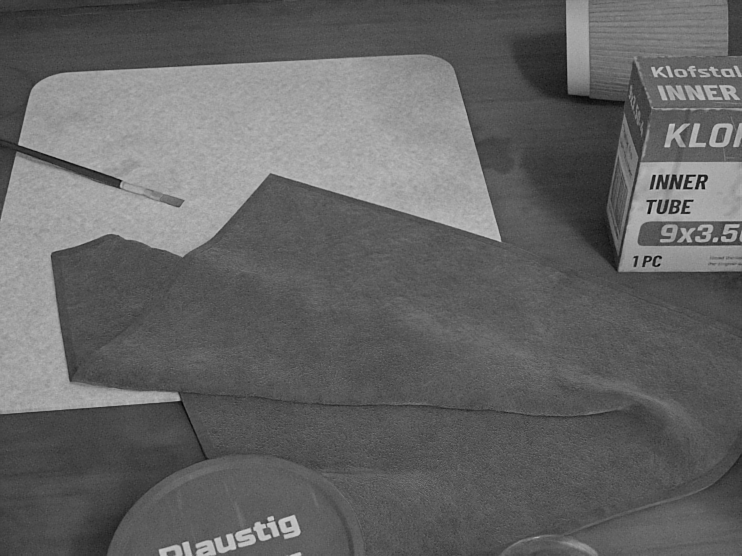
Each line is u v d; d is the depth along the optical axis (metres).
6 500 0.569
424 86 0.845
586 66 0.792
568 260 0.705
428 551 0.542
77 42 0.897
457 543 0.547
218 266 0.678
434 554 0.541
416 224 0.722
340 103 0.828
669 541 0.552
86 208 0.737
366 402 0.605
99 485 0.576
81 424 0.606
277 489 0.486
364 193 0.749
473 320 0.656
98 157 0.778
